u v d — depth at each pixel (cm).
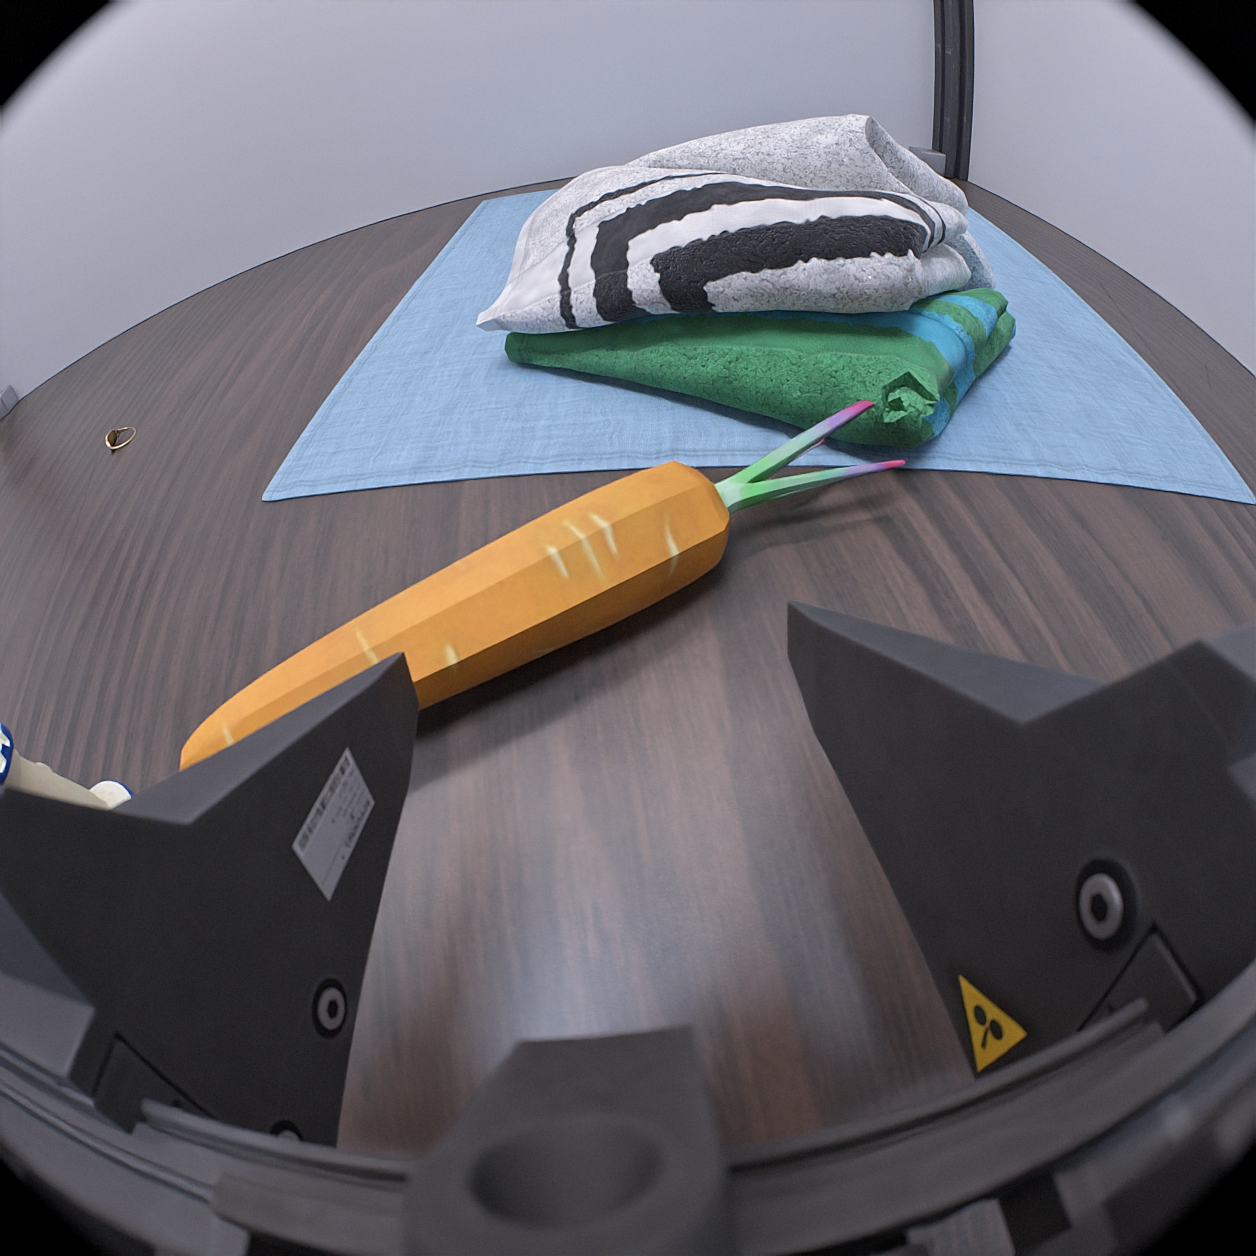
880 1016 9.4
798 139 18.0
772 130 18.7
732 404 19.3
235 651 16.1
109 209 33.8
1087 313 25.3
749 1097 8.8
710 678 14.1
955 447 18.2
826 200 14.6
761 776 12.6
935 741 6.2
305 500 19.9
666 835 12.1
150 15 19.5
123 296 41.4
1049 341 22.9
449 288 30.2
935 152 43.3
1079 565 15.0
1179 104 16.4
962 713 5.7
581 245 19.3
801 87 40.0
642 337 19.9
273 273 41.3
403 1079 9.3
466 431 20.9
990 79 33.6
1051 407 19.6
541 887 11.6
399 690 9.7
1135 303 27.4
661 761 13.1
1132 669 12.8
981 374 21.0
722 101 41.1
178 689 15.5
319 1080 5.6
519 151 42.9
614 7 32.7
